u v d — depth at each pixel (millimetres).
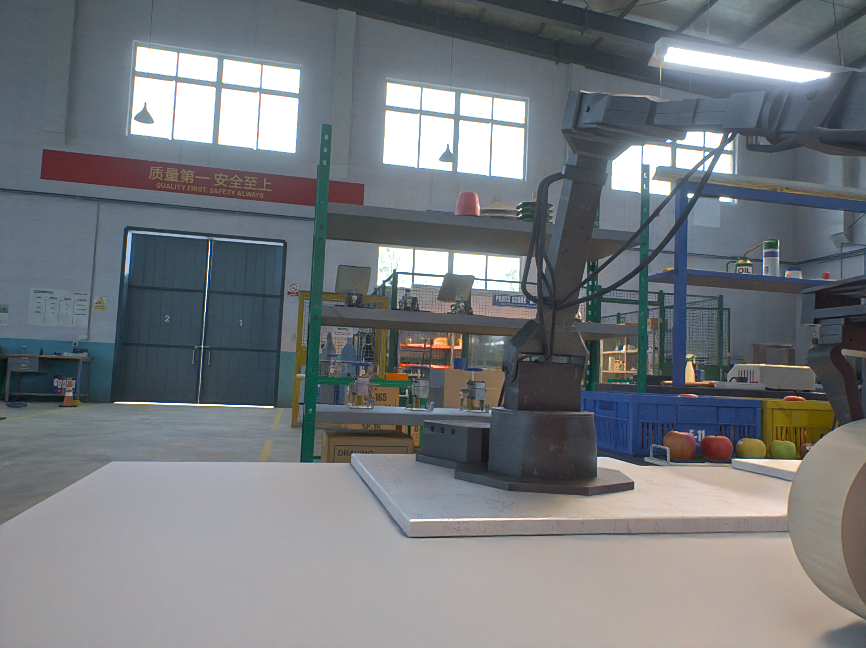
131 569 412
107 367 12826
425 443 873
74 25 13077
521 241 2792
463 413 2604
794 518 378
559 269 731
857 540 337
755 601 404
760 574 463
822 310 421
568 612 369
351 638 320
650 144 15928
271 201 13726
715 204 2785
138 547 462
